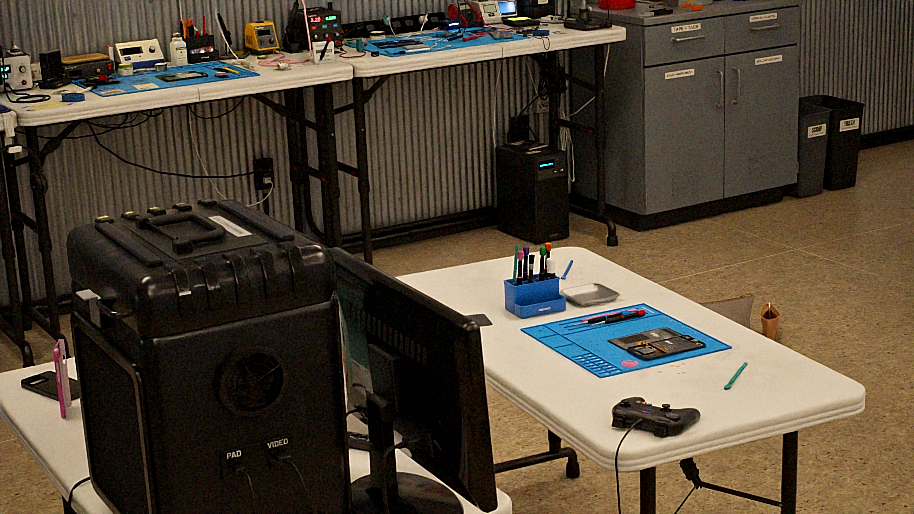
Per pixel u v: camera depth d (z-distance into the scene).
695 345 3.314
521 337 3.432
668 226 6.474
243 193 5.960
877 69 7.597
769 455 4.250
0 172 4.928
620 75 6.284
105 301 2.337
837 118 6.799
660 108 6.229
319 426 2.436
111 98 4.984
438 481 2.735
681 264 5.959
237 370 2.336
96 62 5.369
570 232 6.446
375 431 2.578
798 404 3.002
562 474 4.189
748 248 6.126
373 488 2.630
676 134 6.305
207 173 5.826
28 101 4.966
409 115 6.260
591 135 6.541
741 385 3.108
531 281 3.587
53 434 3.006
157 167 5.744
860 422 4.439
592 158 6.567
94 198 5.644
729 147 6.472
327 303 2.395
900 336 5.101
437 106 6.322
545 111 6.560
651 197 6.313
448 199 6.458
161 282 2.253
